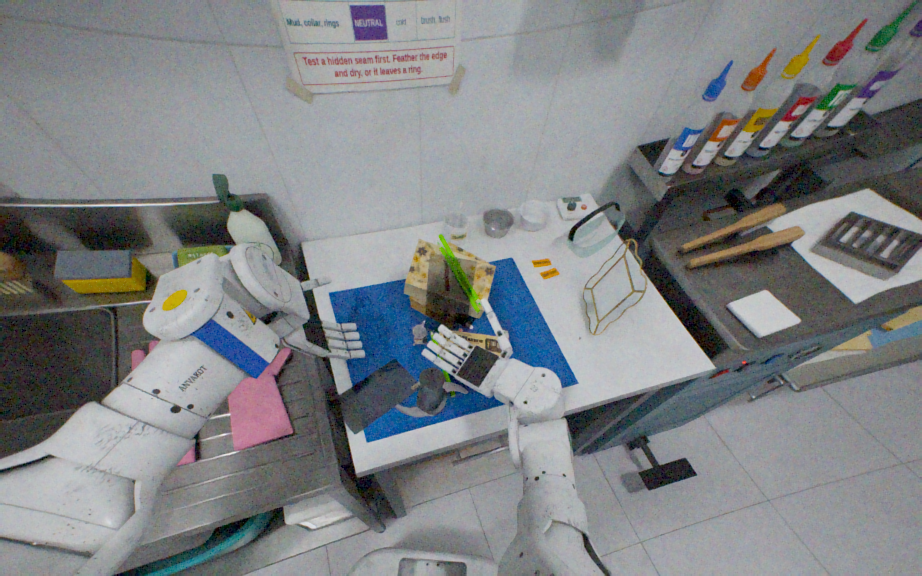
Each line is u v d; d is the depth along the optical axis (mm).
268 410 672
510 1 674
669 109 944
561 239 973
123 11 575
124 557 365
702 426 1763
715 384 1087
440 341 711
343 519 1270
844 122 1014
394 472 1363
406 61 684
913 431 1822
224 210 777
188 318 371
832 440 1776
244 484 628
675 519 1559
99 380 907
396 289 854
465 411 729
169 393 379
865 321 957
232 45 616
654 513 1563
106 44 594
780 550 1543
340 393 730
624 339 842
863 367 1307
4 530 332
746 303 839
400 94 719
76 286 741
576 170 987
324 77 667
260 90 661
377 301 835
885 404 1877
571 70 789
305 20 614
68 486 347
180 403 384
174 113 660
